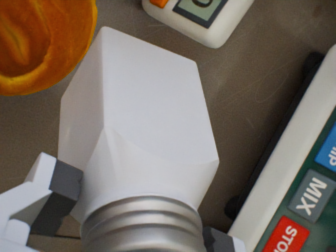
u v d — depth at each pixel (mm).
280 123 446
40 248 373
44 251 353
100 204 155
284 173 395
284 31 422
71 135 189
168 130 173
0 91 266
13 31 250
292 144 397
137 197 153
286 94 456
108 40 191
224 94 413
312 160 385
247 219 408
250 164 468
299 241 381
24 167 338
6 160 329
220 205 468
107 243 145
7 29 249
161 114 177
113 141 159
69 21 260
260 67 424
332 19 449
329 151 377
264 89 437
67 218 375
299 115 399
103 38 192
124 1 329
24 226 129
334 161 375
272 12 406
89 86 187
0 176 331
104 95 170
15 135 325
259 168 448
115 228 148
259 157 471
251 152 462
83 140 174
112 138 159
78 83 202
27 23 249
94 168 161
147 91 182
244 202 451
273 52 425
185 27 303
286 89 453
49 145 342
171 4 311
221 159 443
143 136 164
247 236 404
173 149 168
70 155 183
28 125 327
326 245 377
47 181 148
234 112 428
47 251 378
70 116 198
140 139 163
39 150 339
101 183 160
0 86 264
